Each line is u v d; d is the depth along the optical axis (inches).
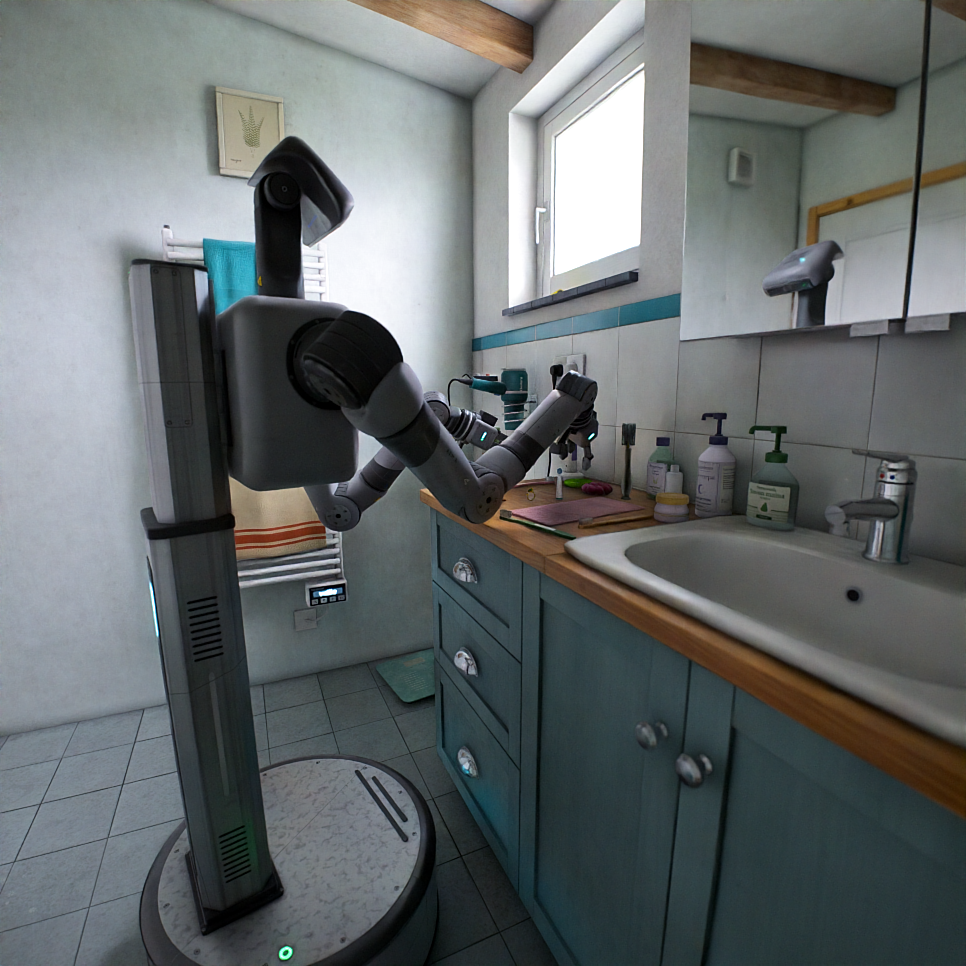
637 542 30.54
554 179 66.34
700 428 42.19
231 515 29.10
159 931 30.26
